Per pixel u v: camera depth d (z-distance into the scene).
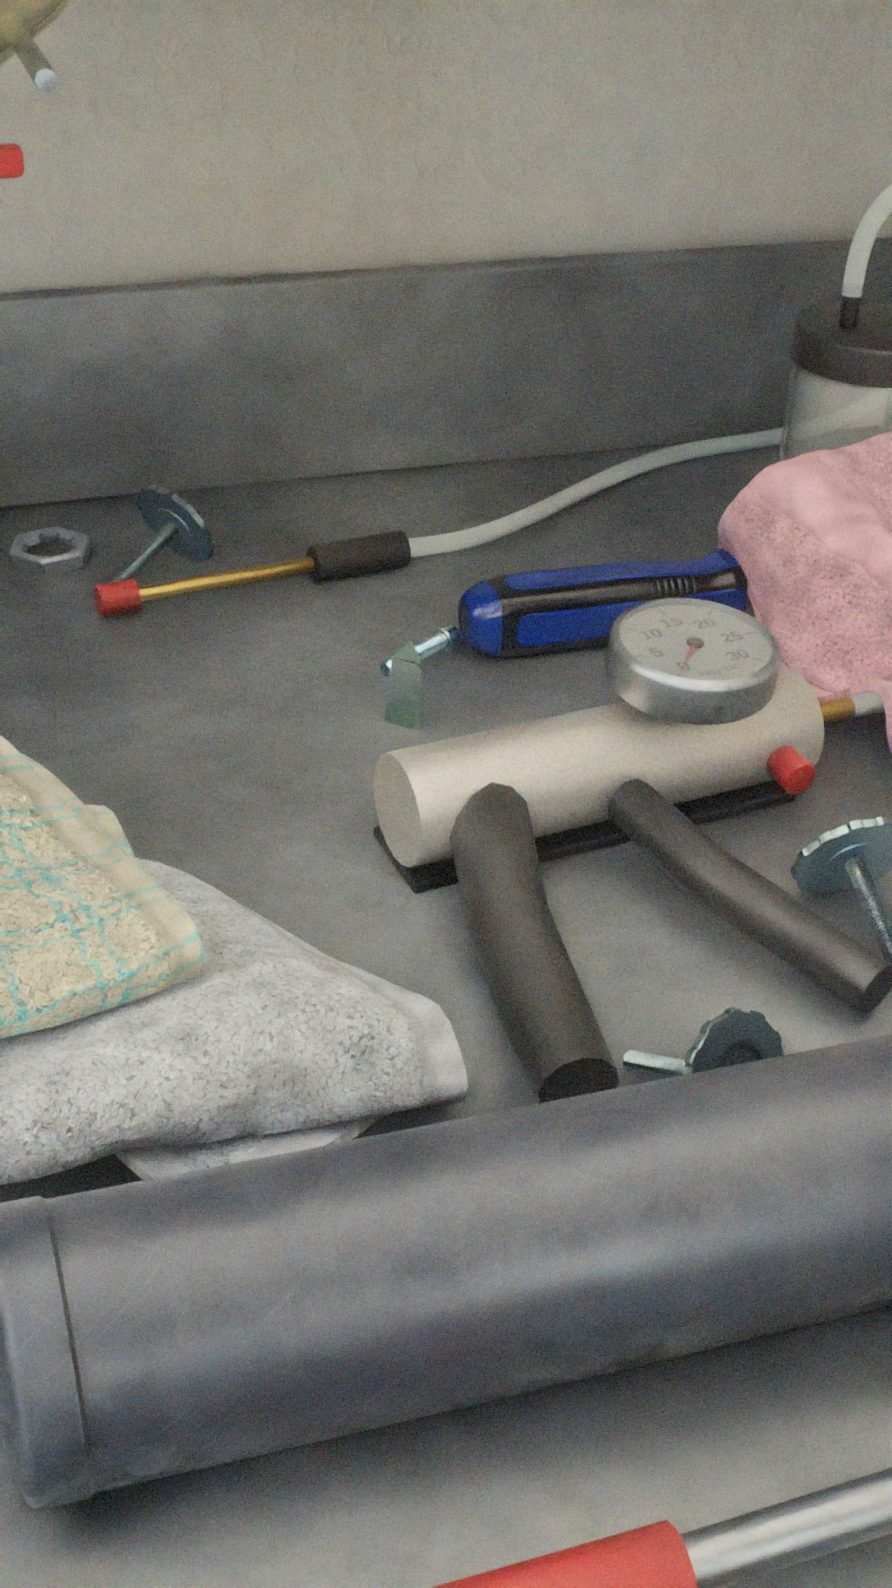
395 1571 0.393
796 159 0.875
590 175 0.849
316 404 0.849
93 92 0.768
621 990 0.559
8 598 0.758
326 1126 0.499
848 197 0.893
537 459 0.895
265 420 0.845
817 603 0.691
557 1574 0.370
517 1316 0.396
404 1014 0.499
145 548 0.771
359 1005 0.497
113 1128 0.461
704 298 0.879
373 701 0.697
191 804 0.635
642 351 0.883
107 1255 0.382
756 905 0.560
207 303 0.810
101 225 0.796
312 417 0.851
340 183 0.818
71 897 0.515
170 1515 0.402
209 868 0.604
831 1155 0.417
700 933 0.583
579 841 0.616
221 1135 0.482
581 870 0.610
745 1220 0.409
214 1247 0.386
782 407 0.921
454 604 0.765
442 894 0.596
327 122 0.803
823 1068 0.435
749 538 0.709
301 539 0.812
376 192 0.824
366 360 0.845
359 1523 0.402
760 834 0.631
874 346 0.740
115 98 0.772
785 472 0.696
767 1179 0.412
